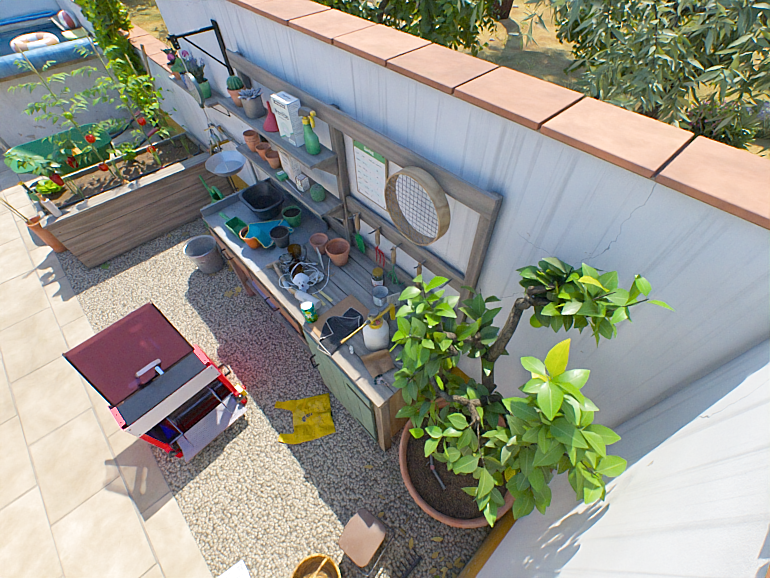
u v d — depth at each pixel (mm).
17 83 3989
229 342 2738
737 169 766
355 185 1787
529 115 919
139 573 1882
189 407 2306
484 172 1133
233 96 1884
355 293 1927
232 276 3149
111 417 2392
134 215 3204
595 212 935
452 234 1431
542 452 786
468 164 1164
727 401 745
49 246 3409
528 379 1610
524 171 1024
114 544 1961
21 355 2688
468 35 4044
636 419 1197
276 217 2315
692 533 535
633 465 925
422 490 1733
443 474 1780
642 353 1073
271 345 2718
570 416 684
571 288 915
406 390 1262
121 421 1801
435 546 1940
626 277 973
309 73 1540
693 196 739
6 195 3908
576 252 1046
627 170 821
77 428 2352
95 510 2062
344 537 1803
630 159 793
